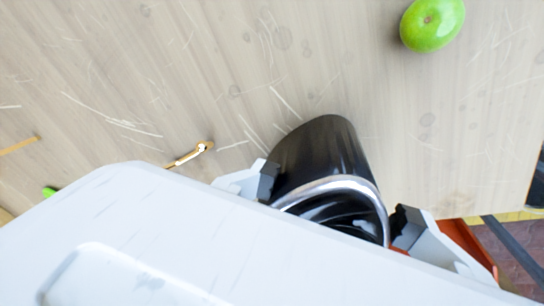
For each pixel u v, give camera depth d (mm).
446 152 161
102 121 193
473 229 1321
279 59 144
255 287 58
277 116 166
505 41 121
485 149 156
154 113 181
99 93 178
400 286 65
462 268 84
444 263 94
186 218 73
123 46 154
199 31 142
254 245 68
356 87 146
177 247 63
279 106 161
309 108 159
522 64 126
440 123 151
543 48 120
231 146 187
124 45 154
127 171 87
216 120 175
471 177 169
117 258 60
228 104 166
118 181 82
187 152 198
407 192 186
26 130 213
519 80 130
